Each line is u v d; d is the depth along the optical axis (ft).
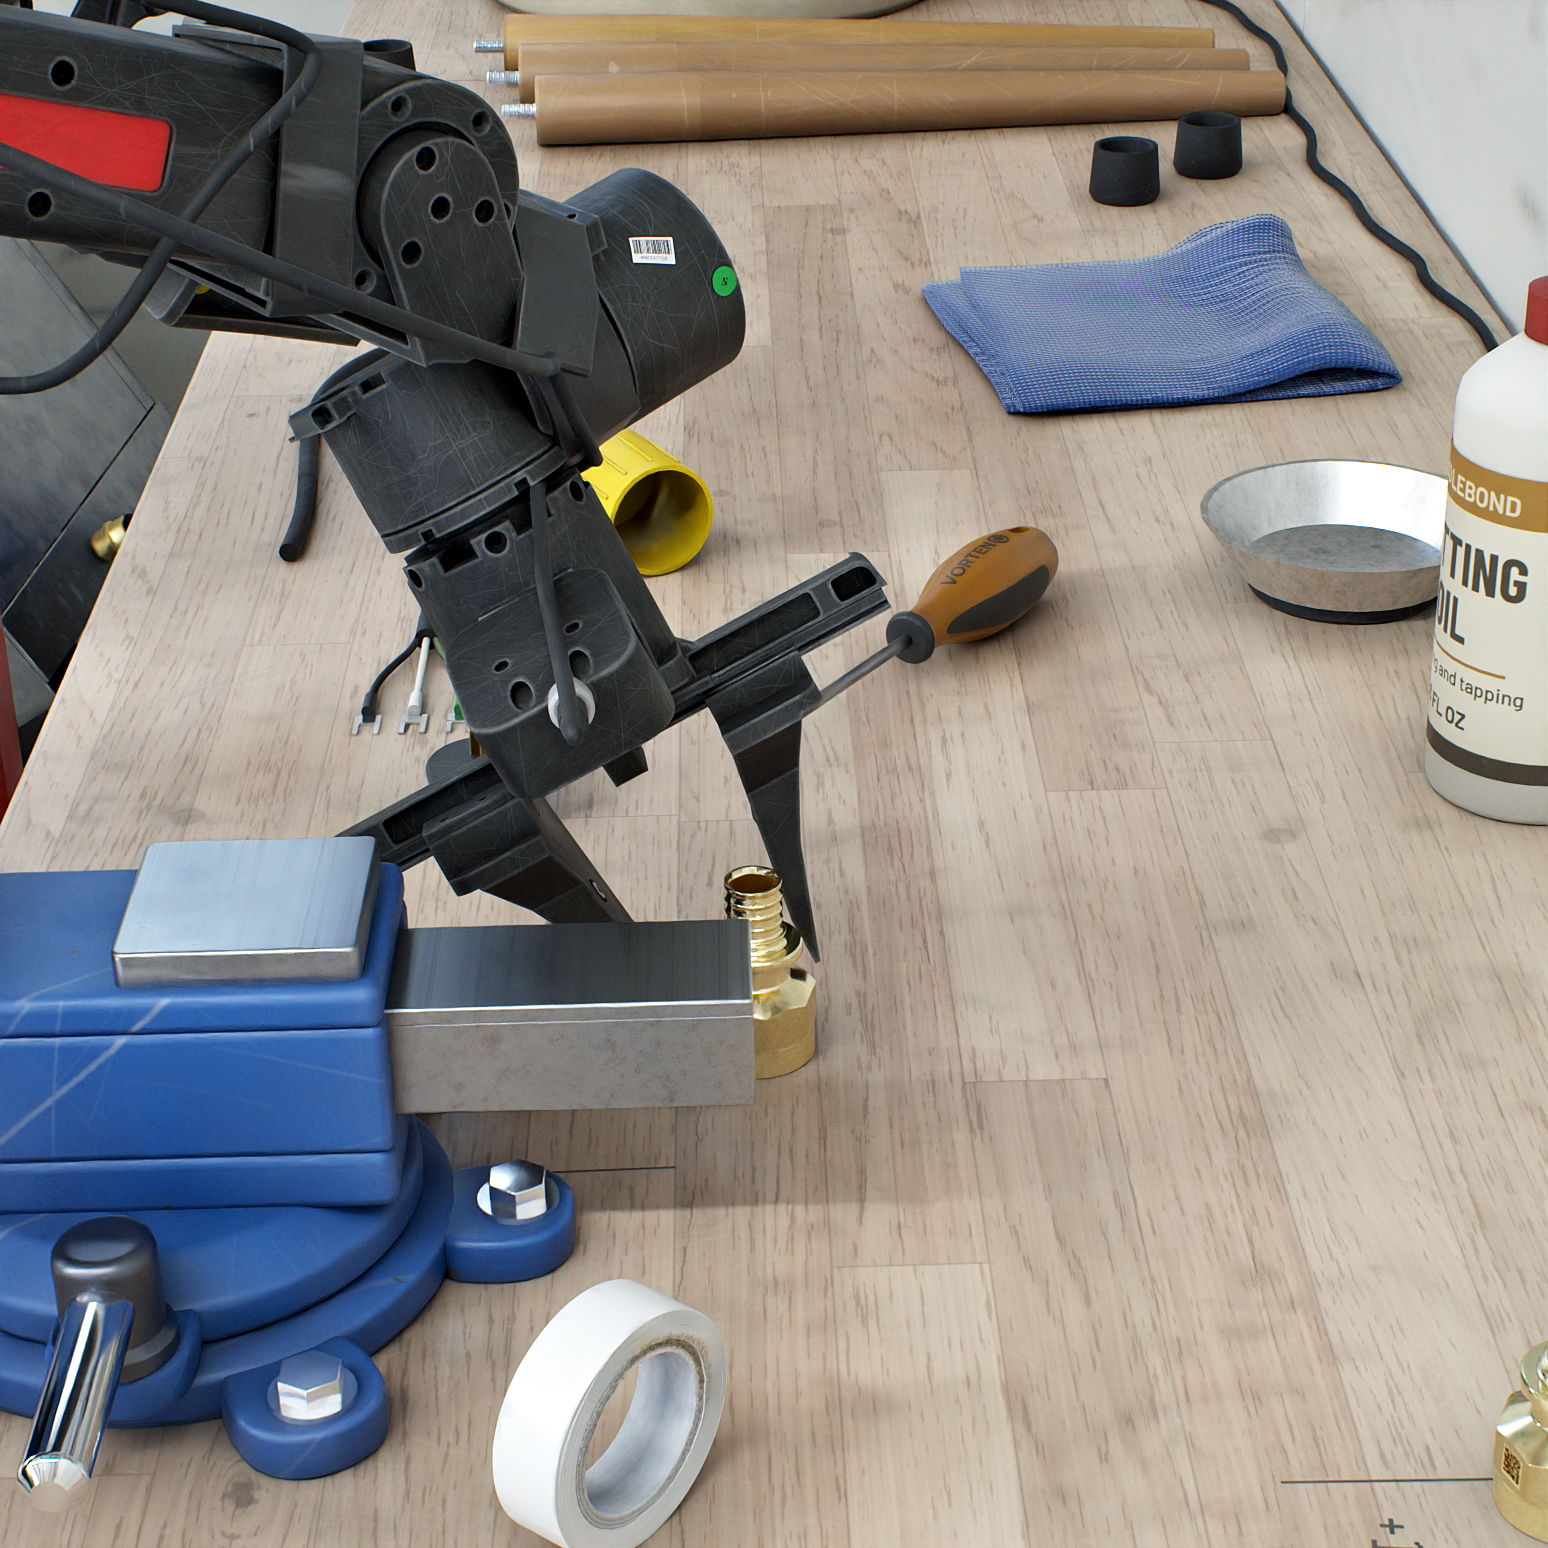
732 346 2.799
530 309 2.579
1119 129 5.627
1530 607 3.101
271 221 2.453
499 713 2.453
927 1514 2.279
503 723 2.441
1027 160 5.458
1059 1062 2.826
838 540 3.932
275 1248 2.410
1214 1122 2.734
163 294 3.361
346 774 3.371
